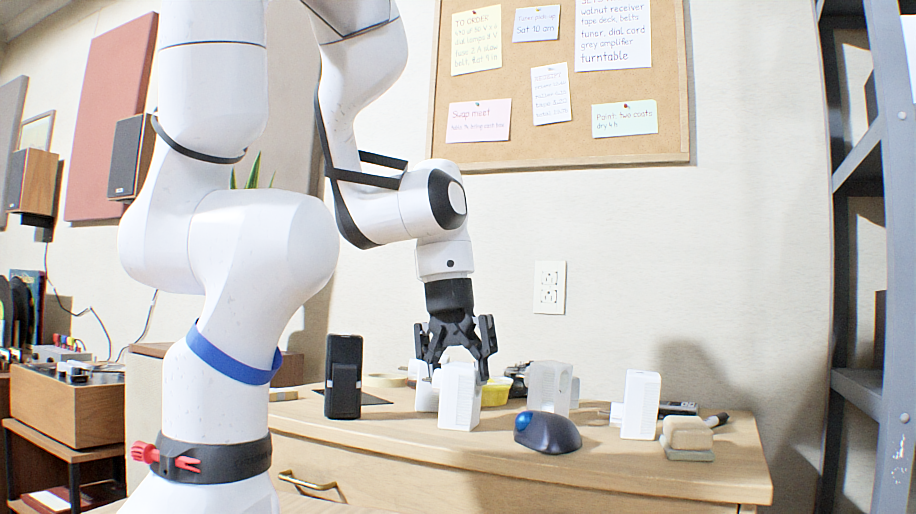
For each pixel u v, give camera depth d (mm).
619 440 807
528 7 1310
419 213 785
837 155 1002
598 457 712
